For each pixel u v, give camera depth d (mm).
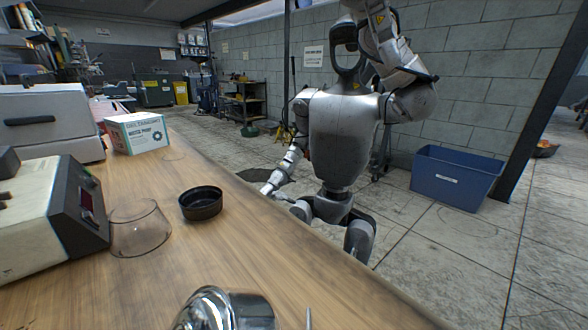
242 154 3198
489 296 1231
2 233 279
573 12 1557
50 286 308
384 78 383
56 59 4618
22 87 656
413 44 2341
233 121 5133
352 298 296
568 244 1604
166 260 351
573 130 4646
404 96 387
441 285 1291
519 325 1093
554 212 1963
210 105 5764
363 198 2146
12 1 2098
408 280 1319
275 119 4525
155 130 809
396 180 2498
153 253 364
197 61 5342
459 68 2107
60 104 594
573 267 1417
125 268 337
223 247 378
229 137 3964
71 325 262
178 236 401
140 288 307
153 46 6646
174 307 283
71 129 624
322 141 665
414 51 2351
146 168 667
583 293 1252
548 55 1689
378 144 2945
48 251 315
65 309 280
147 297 295
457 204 1999
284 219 449
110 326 262
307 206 829
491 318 1122
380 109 585
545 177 2601
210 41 5766
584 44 1552
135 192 540
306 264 347
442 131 2350
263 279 322
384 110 561
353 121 596
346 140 622
